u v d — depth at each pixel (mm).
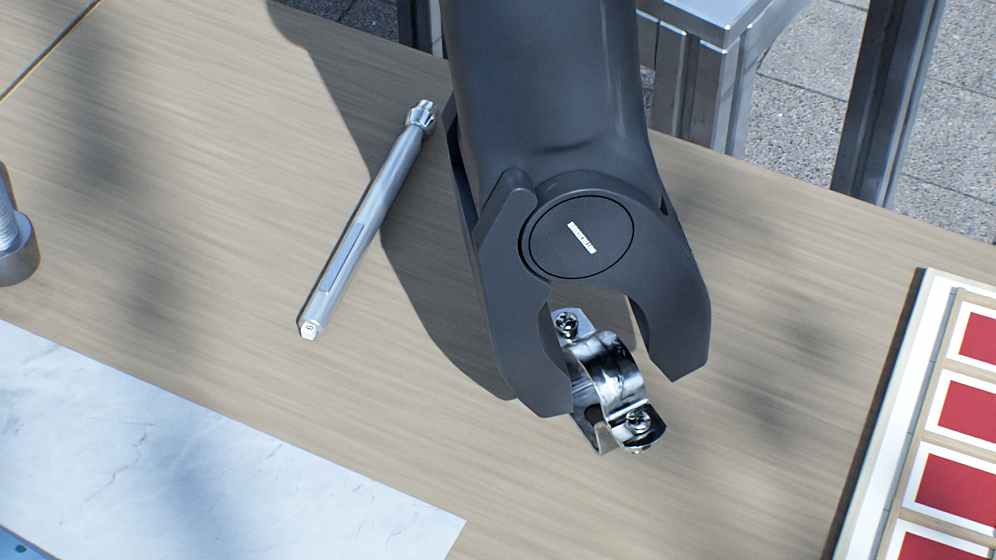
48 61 836
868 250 750
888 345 715
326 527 657
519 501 665
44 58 845
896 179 1258
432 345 717
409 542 653
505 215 549
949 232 756
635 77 551
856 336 718
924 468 664
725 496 666
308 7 2009
